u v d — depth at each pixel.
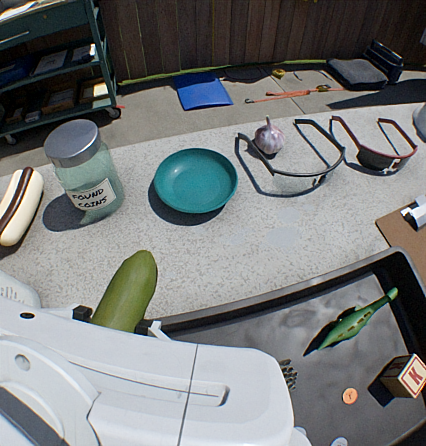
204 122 1.647
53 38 1.521
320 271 0.306
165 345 0.113
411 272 0.247
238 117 1.673
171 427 0.056
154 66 1.940
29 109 1.660
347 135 0.468
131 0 1.477
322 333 0.254
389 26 1.961
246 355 0.109
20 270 0.315
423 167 0.411
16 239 0.318
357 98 1.849
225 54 1.994
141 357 0.098
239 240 0.340
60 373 0.062
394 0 1.710
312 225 0.349
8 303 0.117
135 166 0.430
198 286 0.304
